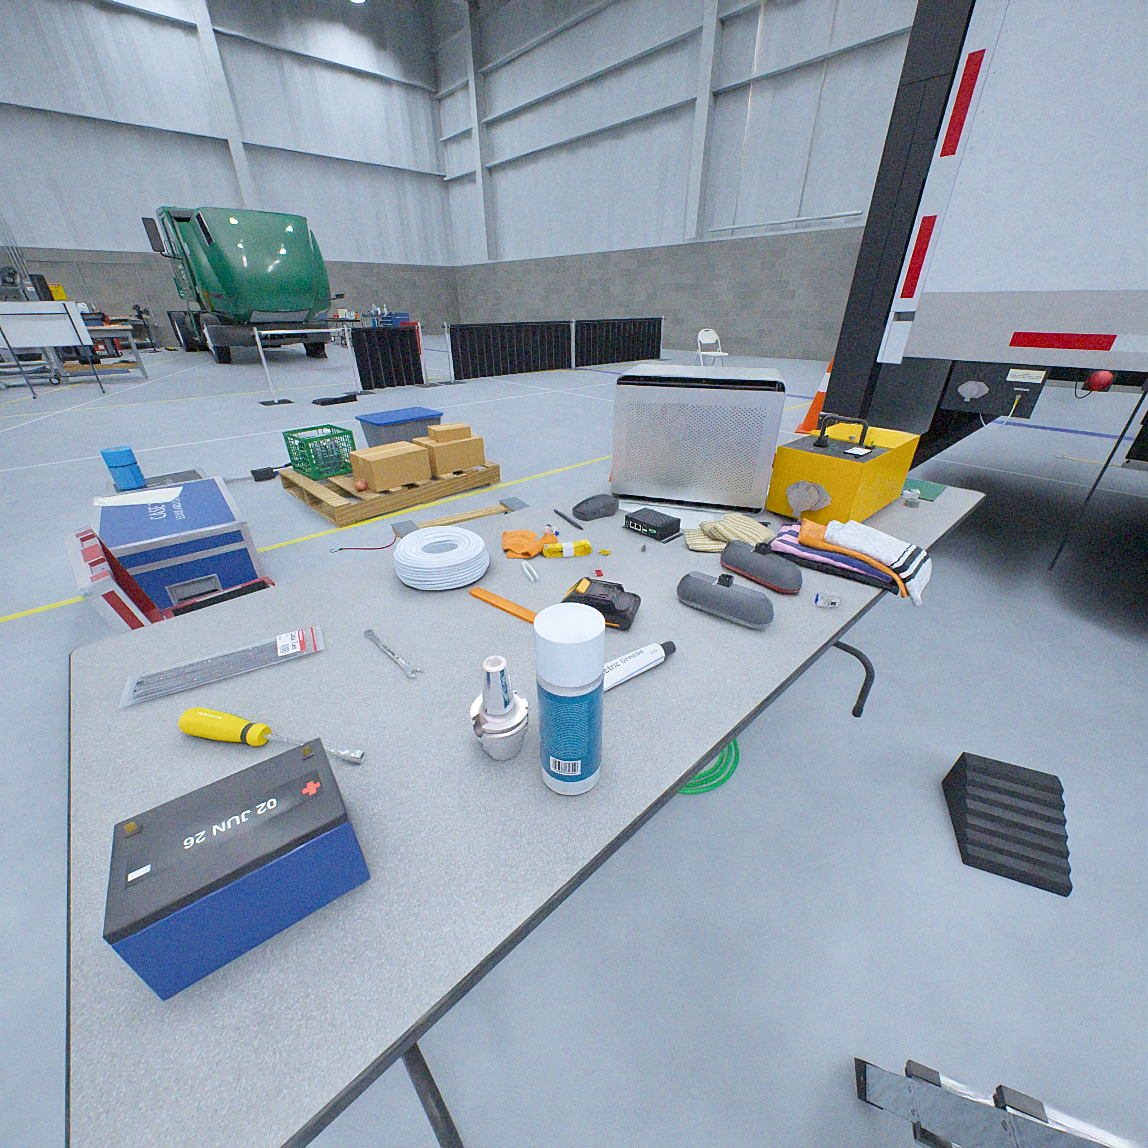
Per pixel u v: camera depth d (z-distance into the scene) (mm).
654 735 580
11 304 6693
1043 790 1205
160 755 557
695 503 1227
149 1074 327
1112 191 1567
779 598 847
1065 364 1766
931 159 1851
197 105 13930
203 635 758
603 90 12960
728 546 932
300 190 16140
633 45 11999
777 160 10575
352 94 16107
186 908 341
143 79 13133
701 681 663
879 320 2137
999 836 1177
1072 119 1579
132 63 12931
